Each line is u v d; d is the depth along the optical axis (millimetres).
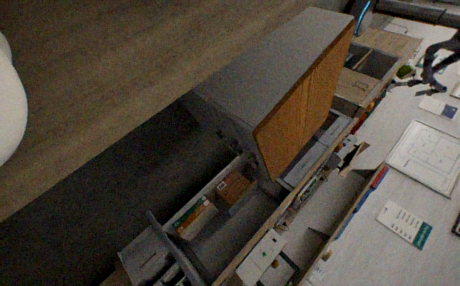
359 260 1891
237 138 944
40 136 125
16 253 1136
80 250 1496
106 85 136
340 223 1837
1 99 61
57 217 1195
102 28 117
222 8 167
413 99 2887
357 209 1909
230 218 2268
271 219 1589
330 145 1933
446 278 1738
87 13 109
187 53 168
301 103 816
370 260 1880
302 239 2053
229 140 1177
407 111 2782
